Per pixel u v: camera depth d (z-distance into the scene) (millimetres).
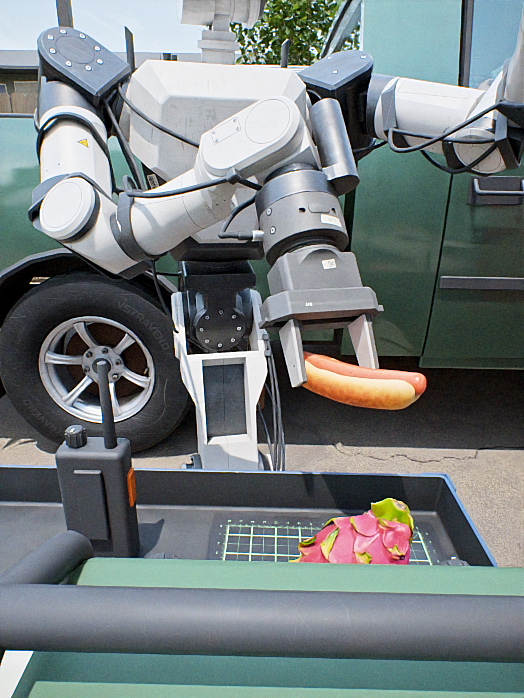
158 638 166
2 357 1840
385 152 1561
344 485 522
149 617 168
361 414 2425
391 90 697
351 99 753
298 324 443
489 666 195
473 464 2026
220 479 521
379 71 1530
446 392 2687
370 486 522
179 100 650
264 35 6009
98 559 246
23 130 1555
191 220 535
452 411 2473
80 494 412
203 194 514
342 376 430
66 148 609
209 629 166
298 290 441
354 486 522
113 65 679
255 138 469
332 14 4820
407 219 1623
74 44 662
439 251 1661
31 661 196
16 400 1906
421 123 678
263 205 478
